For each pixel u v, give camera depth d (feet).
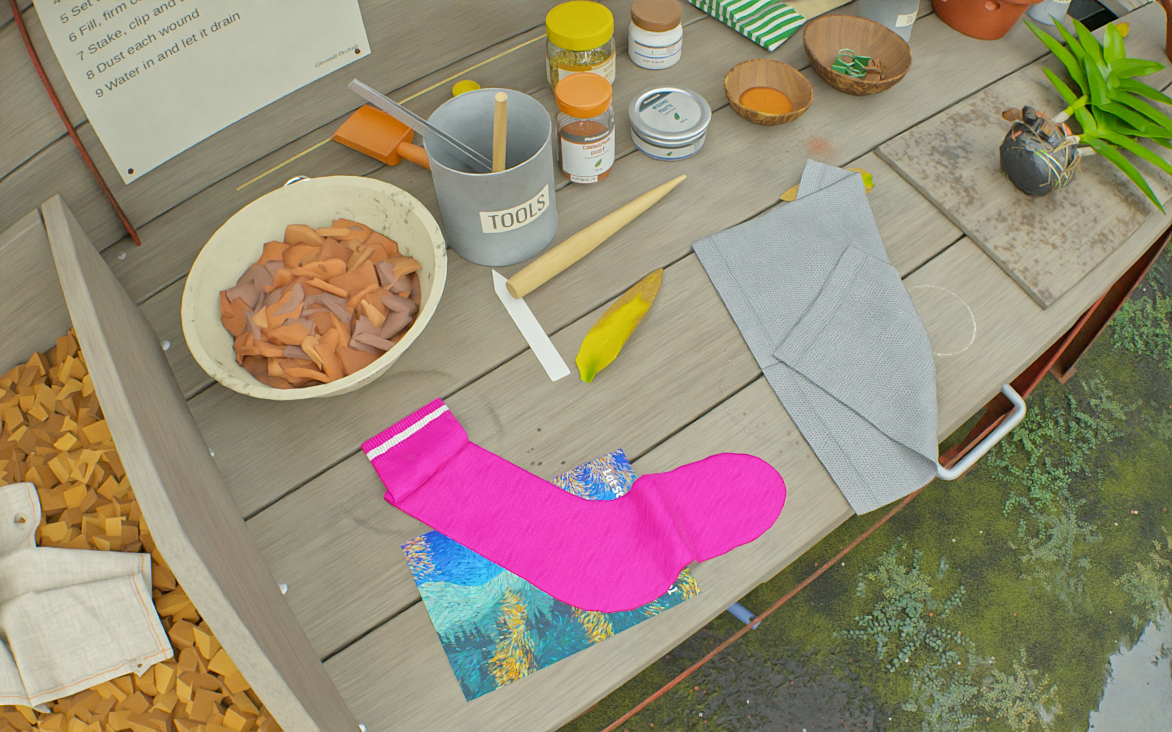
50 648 1.524
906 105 2.712
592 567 1.931
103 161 2.199
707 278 2.343
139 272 2.402
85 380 1.893
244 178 2.579
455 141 2.170
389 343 2.017
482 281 2.348
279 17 2.227
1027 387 4.263
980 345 2.229
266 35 2.247
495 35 2.816
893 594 4.707
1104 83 2.685
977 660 4.488
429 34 2.641
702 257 2.367
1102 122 2.621
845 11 2.983
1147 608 4.561
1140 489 4.972
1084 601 4.621
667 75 2.774
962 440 5.188
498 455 2.086
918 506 4.973
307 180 2.247
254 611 1.498
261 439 2.114
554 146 2.606
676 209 2.470
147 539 1.714
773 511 1.994
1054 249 2.364
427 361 2.223
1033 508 4.930
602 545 1.957
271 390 1.926
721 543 1.957
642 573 1.920
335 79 2.549
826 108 2.695
